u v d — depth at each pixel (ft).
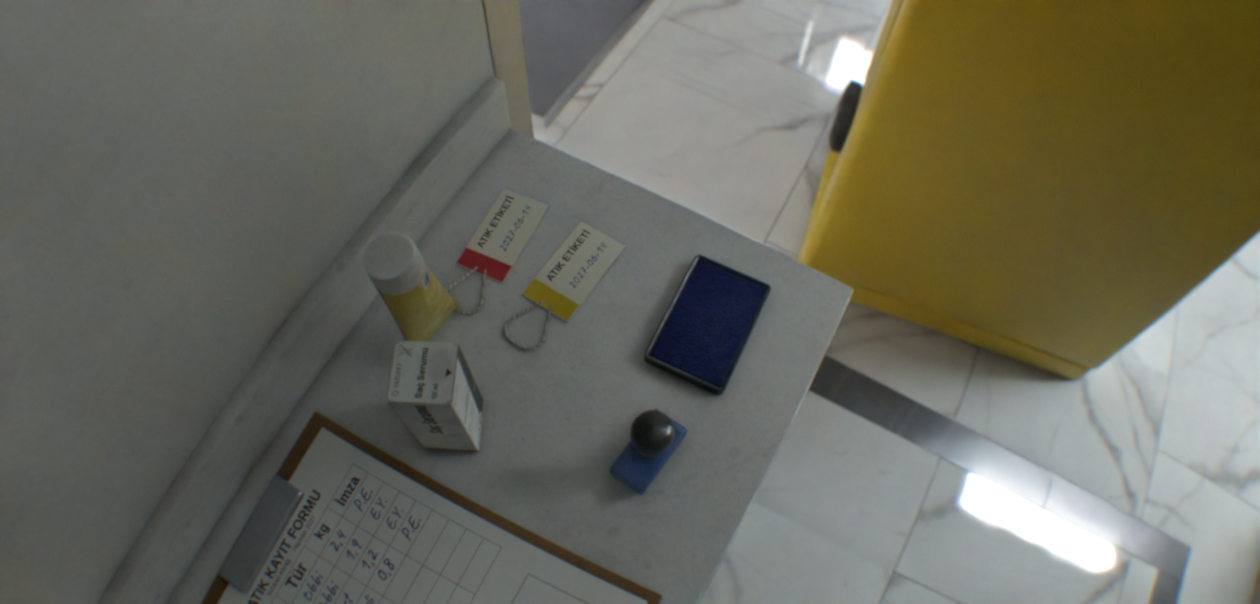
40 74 0.867
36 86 0.870
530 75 6.749
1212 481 5.000
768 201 6.153
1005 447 5.199
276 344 1.795
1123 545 4.802
